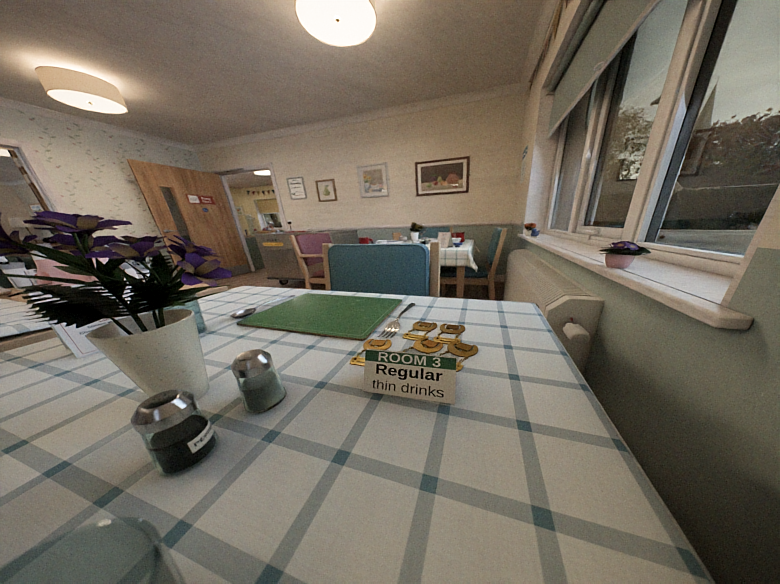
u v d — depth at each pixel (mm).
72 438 225
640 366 486
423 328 426
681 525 373
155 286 217
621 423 536
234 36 1513
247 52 1655
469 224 2782
